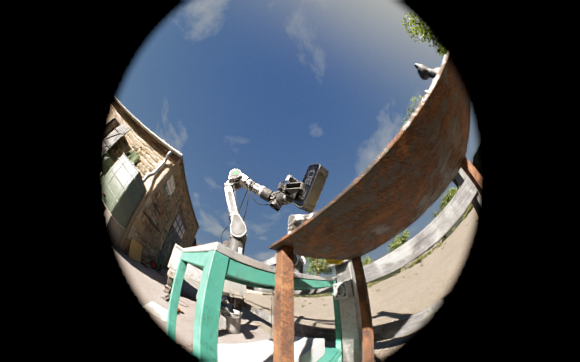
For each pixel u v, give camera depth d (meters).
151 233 1.296
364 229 0.213
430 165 0.114
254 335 0.607
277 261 0.226
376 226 0.212
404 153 0.105
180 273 0.221
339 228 0.199
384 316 0.560
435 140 0.087
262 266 0.222
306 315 1.752
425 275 0.894
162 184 1.661
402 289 1.151
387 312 0.617
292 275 0.201
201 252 0.186
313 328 0.439
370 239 0.260
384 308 0.795
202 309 0.076
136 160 1.121
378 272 0.398
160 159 1.751
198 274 0.949
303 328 0.484
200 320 0.061
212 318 0.077
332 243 0.244
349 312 0.311
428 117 0.072
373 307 1.081
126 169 0.634
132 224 0.658
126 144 0.918
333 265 0.505
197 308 0.078
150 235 1.255
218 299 0.108
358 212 0.171
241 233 0.374
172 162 1.976
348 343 0.183
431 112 0.067
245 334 0.580
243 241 0.377
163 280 0.902
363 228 0.209
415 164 0.114
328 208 0.160
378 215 0.183
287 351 0.074
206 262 0.145
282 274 0.192
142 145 1.393
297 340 0.267
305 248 0.255
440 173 0.125
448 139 0.079
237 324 0.625
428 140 0.090
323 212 0.165
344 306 0.352
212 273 0.128
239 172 0.584
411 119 0.081
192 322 0.354
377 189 0.140
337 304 0.414
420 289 0.567
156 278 0.712
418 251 0.270
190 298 1.003
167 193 1.946
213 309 0.089
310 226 0.189
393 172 0.123
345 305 0.352
